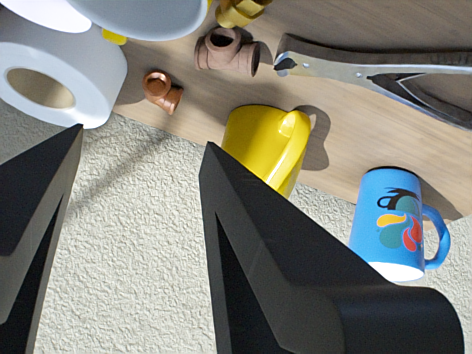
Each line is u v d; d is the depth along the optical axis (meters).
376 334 0.066
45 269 0.102
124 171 0.661
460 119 0.453
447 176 0.581
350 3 0.383
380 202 0.574
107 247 0.628
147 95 0.540
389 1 0.369
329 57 0.425
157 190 0.667
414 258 0.548
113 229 0.637
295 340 0.077
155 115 0.635
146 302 0.623
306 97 0.517
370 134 0.547
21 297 0.096
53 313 0.586
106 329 0.600
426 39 0.394
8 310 0.073
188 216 0.670
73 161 0.116
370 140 0.558
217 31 0.446
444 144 0.524
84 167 0.647
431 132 0.511
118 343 0.599
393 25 0.392
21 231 0.077
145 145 0.679
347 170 0.635
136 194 0.658
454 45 0.390
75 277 0.606
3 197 0.084
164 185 0.672
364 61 0.418
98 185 0.646
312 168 0.655
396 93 0.443
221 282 0.111
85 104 0.530
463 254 0.781
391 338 0.066
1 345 0.089
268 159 0.530
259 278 0.092
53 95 0.565
